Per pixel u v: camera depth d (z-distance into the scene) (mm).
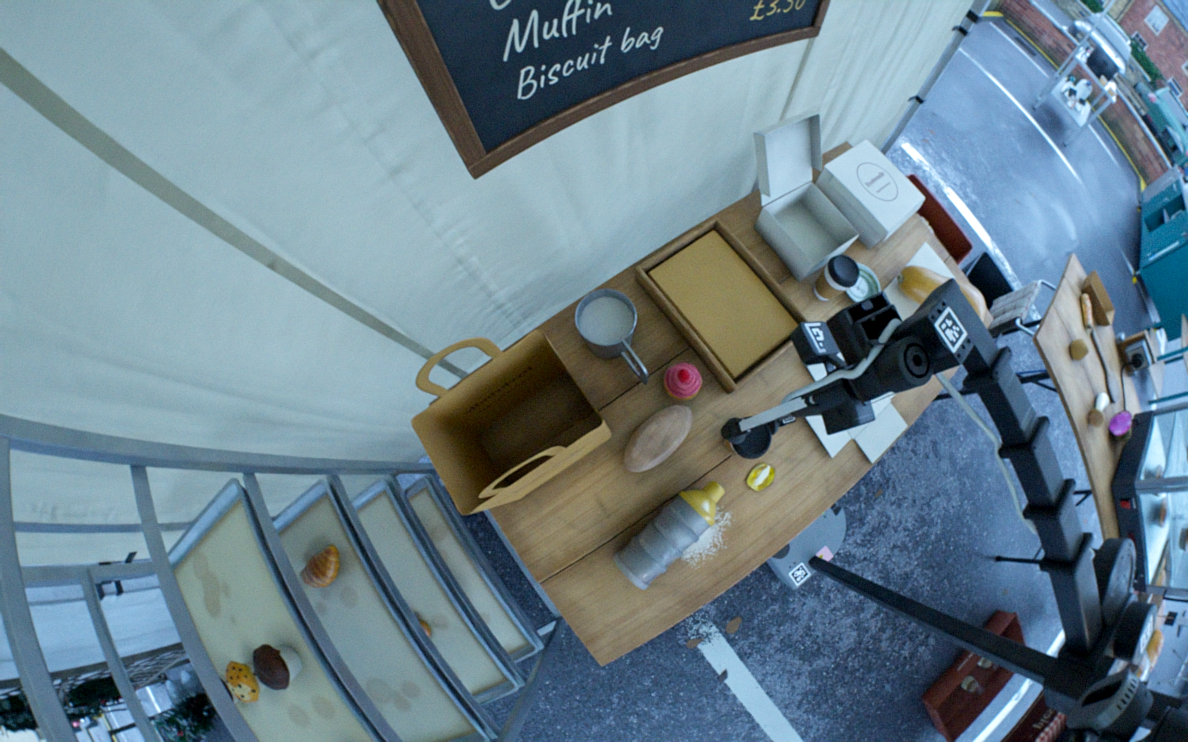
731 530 641
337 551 622
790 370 687
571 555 656
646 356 715
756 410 678
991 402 259
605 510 668
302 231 368
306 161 301
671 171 732
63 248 124
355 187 372
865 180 661
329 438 784
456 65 263
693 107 580
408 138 361
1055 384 615
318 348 539
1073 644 173
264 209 307
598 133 514
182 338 317
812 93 672
